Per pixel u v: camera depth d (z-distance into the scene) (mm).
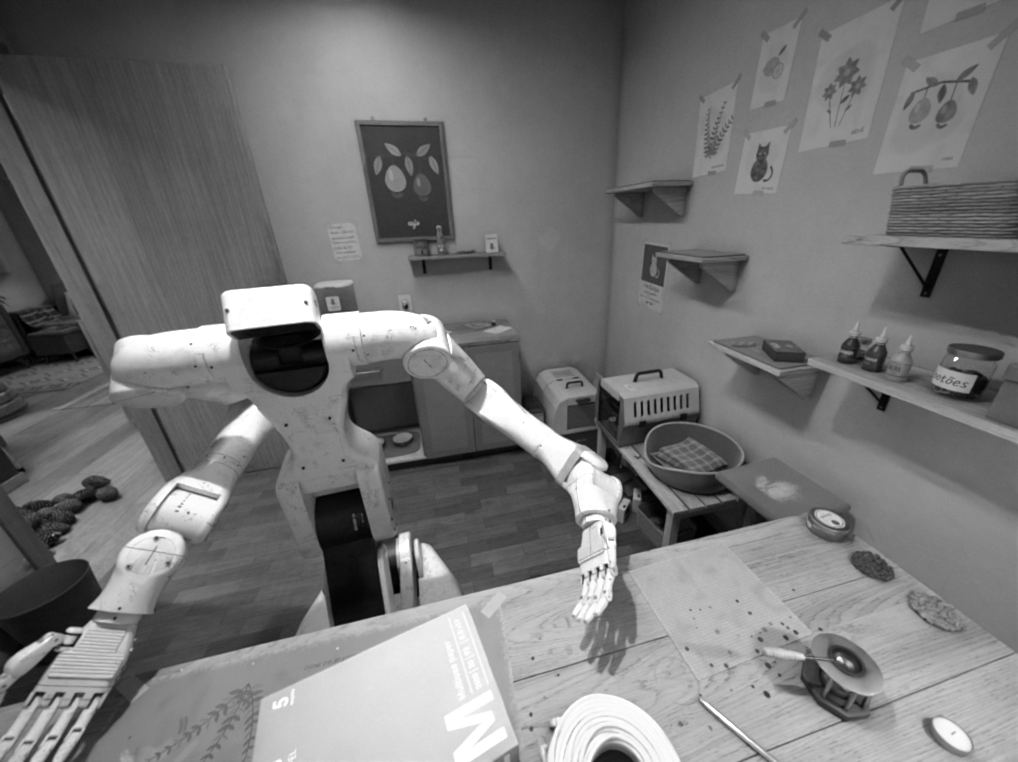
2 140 1577
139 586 560
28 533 1386
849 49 1014
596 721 489
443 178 2104
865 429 1093
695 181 1653
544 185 2257
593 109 2165
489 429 2293
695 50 1559
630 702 510
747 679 575
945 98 843
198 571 1670
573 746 468
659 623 658
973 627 635
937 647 608
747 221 1409
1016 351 785
